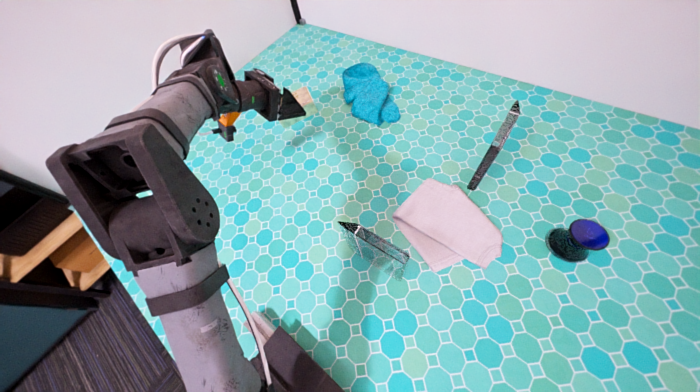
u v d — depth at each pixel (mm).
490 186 546
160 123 245
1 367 1110
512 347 405
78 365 1231
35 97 574
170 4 682
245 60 926
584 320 407
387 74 782
